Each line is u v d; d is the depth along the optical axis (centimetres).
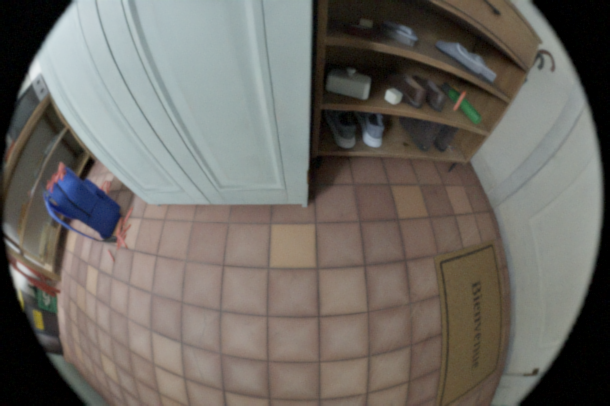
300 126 33.3
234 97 27.2
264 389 35.9
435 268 54.6
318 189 71.9
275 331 47.1
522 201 43.9
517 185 46.5
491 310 40.4
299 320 49.0
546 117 20.7
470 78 31.0
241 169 45.0
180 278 54.0
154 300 48.4
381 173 75.7
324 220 65.6
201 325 46.3
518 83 23.2
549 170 25.2
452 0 13.4
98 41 8.3
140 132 29.8
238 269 56.9
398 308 49.2
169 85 22.9
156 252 58.1
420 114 46.8
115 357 28.5
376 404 30.5
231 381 36.5
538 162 31.4
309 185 72.8
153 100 24.0
